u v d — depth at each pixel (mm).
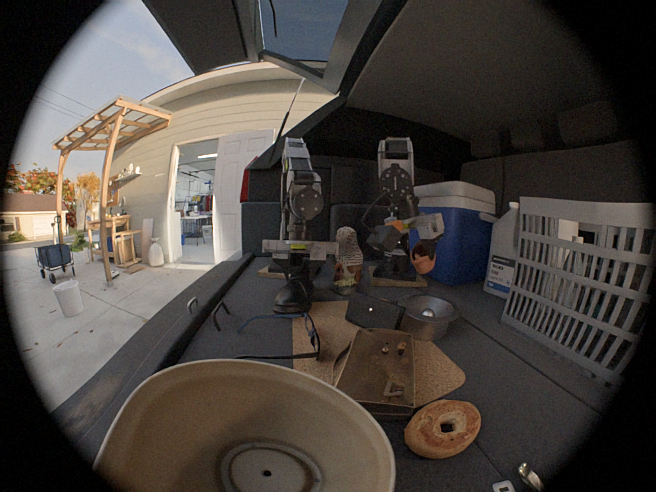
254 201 899
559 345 95
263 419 116
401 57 441
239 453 74
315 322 377
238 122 2535
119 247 1900
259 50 629
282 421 116
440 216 342
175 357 196
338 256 523
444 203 570
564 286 121
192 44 354
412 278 579
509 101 390
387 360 216
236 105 2468
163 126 2185
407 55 418
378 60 493
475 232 532
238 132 2567
